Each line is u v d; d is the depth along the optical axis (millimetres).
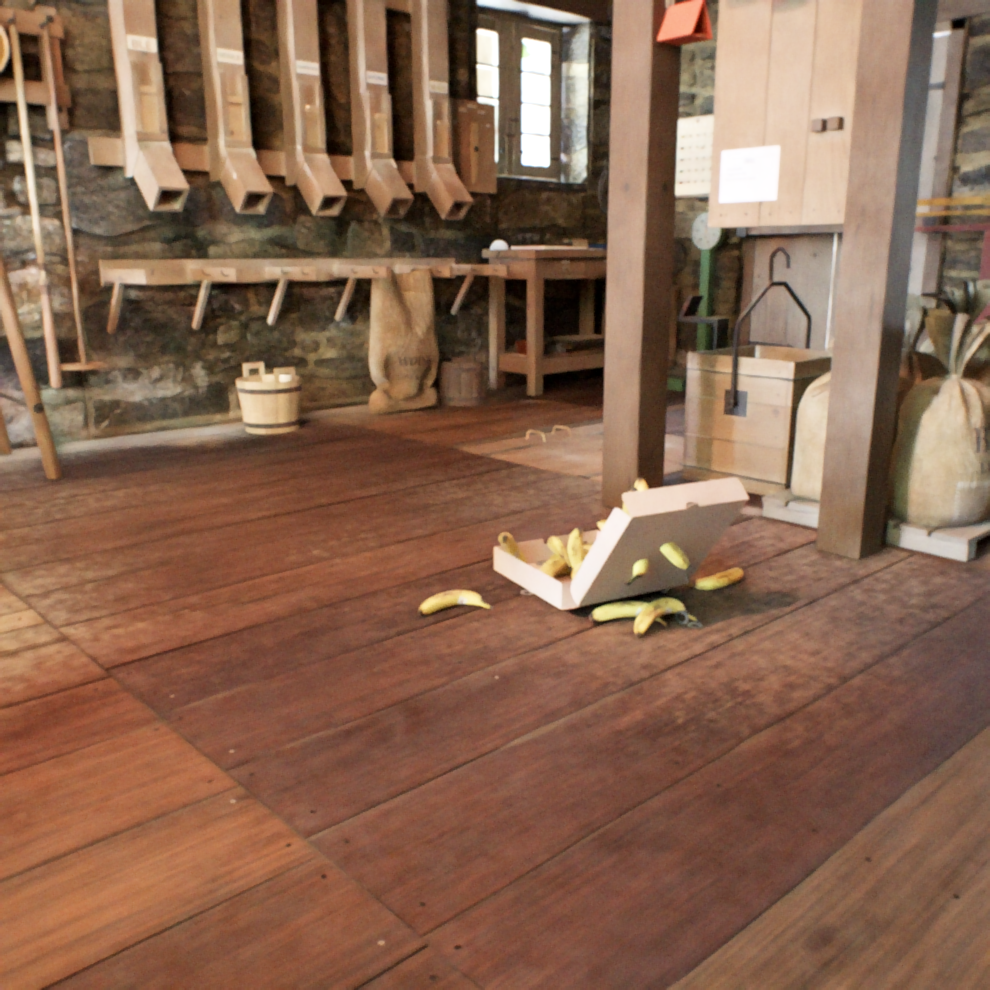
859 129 2520
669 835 1448
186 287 4779
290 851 1412
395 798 1555
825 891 1322
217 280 4518
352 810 1514
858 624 2271
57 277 4372
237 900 1303
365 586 2541
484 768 1638
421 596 2461
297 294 5213
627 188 3012
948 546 2752
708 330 6471
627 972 1171
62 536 3005
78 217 4362
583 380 6682
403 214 5205
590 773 1623
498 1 5849
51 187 4273
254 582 2576
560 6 6097
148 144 4318
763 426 3425
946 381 2821
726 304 6443
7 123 4140
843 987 1148
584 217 6635
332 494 3514
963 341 2787
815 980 1159
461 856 1398
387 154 5189
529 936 1234
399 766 1643
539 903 1297
